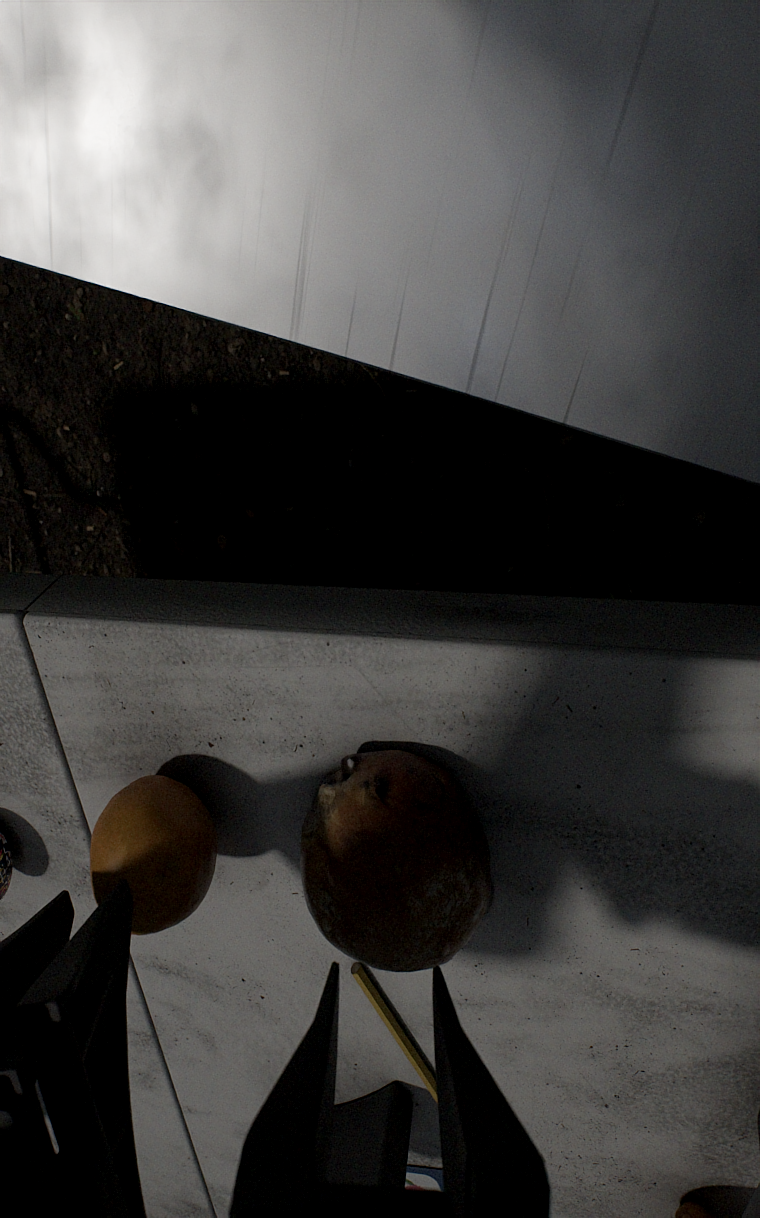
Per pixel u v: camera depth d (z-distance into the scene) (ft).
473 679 0.978
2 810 1.420
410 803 0.973
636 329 0.934
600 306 0.933
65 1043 0.760
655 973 1.147
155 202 1.022
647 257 0.893
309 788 1.159
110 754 1.252
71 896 1.497
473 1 0.821
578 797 1.024
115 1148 0.812
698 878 1.034
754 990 1.107
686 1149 1.341
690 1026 1.182
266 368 3.394
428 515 3.533
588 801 1.022
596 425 1.003
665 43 0.793
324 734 1.096
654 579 3.380
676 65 0.799
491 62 0.843
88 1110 0.766
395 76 0.875
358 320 1.024
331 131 0.921
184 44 0.919
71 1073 0.764
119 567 4.202
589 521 3.329
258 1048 1.581
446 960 1.017
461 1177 0.605
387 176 0.929
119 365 3.587
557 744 0.991
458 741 1.034
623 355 0.952
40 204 1.067
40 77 0.984
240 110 0.938
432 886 0.947
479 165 0.895
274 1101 0.628
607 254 0.903
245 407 3.521
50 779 1.331
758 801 0.948
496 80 0.850
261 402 3.489
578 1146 1.430
